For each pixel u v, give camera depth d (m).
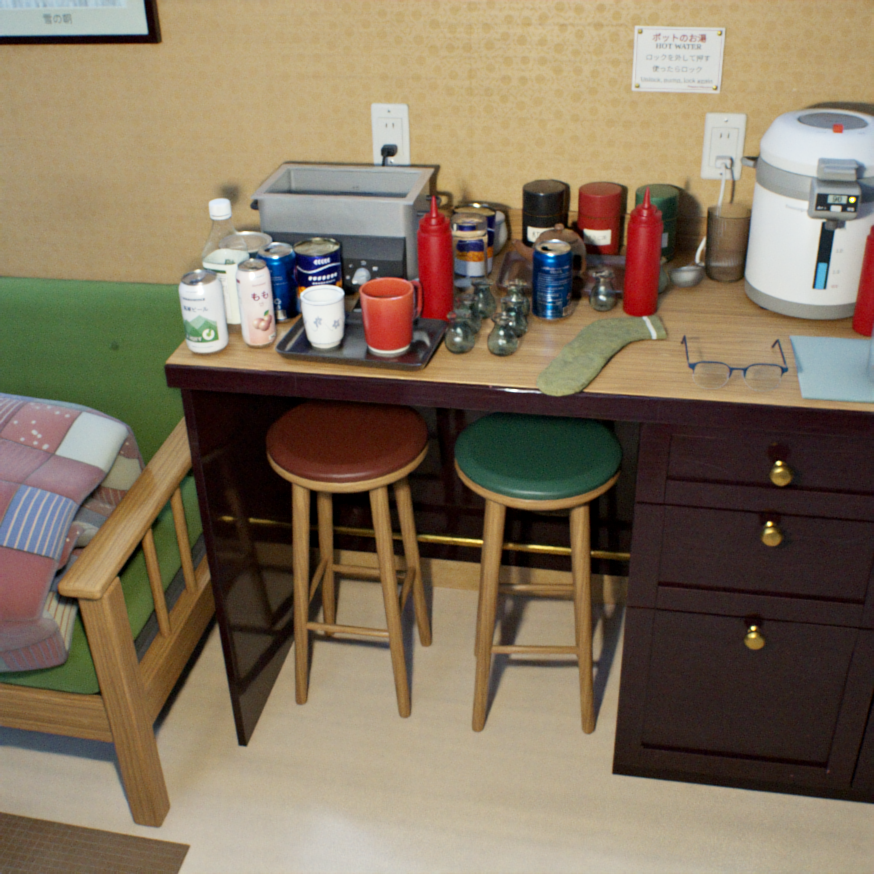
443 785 2.104
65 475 1.825
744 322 1.796
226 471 1.984
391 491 2.474
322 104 2.088
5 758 2.188
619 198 1.989
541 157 2.057
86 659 1.866
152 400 2.246
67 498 1.775
